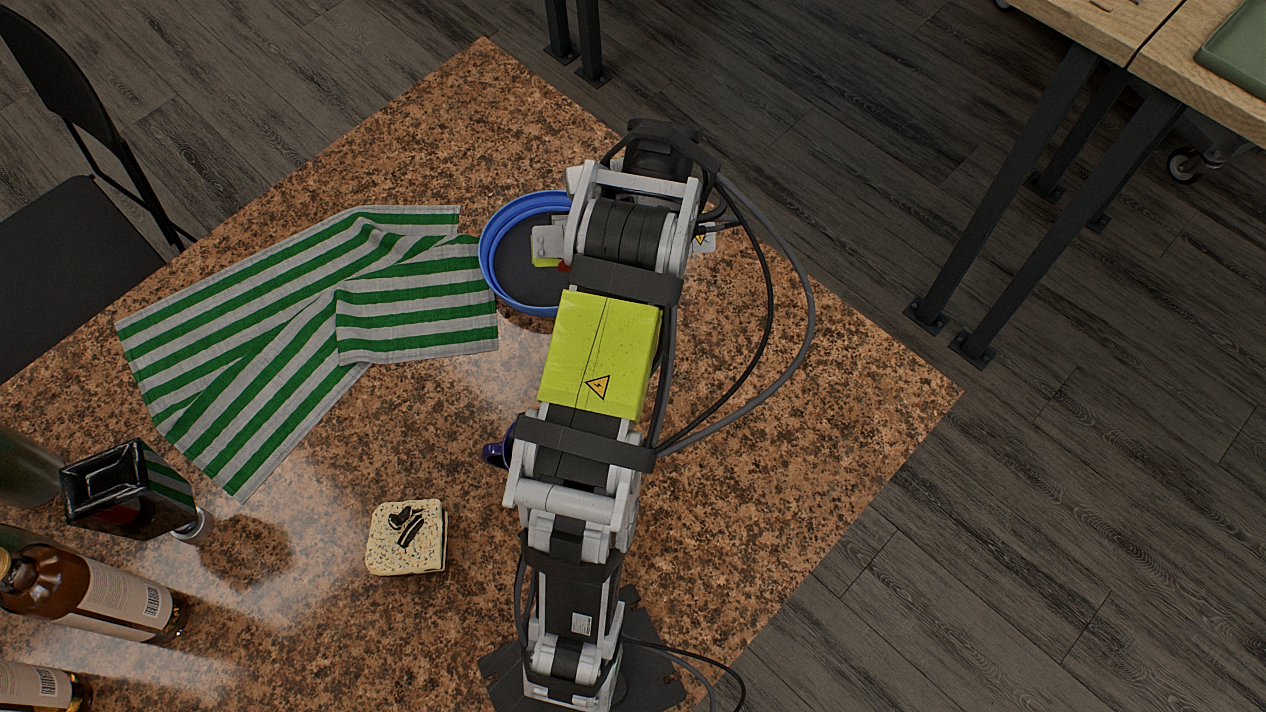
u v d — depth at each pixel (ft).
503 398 3.206
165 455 3.134
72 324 4.496
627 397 1.731
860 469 3.042
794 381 3.207
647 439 1.697
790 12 7.498
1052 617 5.090
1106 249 6.281
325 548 2.959
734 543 2.932
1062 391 5.766
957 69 7.140
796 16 7.473
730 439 3.107
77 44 7.567
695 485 3.031
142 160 6.916
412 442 3.133
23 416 3.222
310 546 2.964
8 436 2.797
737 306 3.363
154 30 7.618
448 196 3.649
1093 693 4.890
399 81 7.237
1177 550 5.251
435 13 7.608
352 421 3.178
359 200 3.652
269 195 3.678
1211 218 6.388
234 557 2.952
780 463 3.060
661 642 2.758
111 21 7.691
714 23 7.458
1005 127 6.839
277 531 2.991
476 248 3.500
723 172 6.697
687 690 2.718
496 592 2.876
